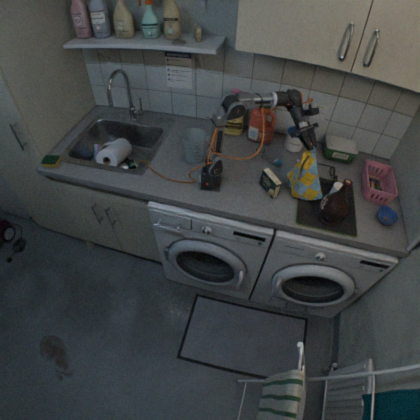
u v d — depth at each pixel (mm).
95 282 1897
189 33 1223
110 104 1316
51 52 1200
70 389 1425
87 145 1563
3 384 1379
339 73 1181
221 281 1614
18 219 2224
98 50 1403
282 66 1243
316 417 1364
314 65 1191
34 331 1632
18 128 1202
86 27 1176
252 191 1253
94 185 1293
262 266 1485
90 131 1561
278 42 899
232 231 1240
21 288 1822
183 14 1161
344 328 1545
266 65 1262
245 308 1808
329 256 1191
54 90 1314
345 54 822
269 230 1193
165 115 1635
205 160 1181
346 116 1341
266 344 1654
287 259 1307
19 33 968
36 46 1092
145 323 1731
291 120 1463
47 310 1736
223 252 1357
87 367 1523
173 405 1417
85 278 1912
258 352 1622
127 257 2037
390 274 1186
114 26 1162
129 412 1375
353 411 984
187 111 1603
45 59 1178
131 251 1859
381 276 1211
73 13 1120
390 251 1078
